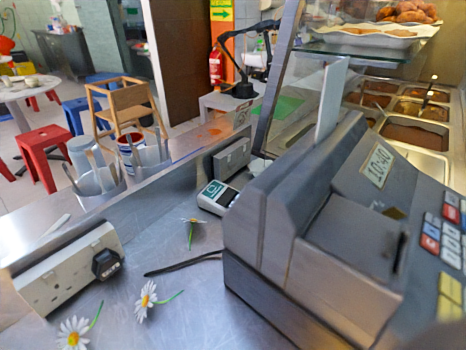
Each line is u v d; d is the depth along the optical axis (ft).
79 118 7.650
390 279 0.750
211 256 1.610
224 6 8.429
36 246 1.237
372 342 0.848
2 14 14.975
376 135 1.575
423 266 0.979
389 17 3.687
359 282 0.769
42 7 16.327
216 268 1.536
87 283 1.410
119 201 1.538
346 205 1.027
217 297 1.382
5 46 12.642
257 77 6.828
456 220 1.214
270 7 9.202
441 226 1.179
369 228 0.920
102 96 12.771
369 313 0.798
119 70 13.781
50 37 14.210
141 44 10.089
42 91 6.033
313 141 1.238
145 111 6.750
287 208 0.856
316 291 0.932
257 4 9.217
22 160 7.516
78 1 12.886
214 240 1.721
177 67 8.817
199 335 1.222
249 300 1.300
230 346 1.182
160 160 2.156
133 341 1.200
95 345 1.186
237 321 1.276
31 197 6.048
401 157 1.526
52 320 1.280
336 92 1.248
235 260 1.221
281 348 1.175
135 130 9.357
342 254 0.823
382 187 1.233
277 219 0.901
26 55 15.856
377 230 0.912
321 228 0.920
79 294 1.397
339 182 1.124
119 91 5.840
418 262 0.988
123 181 1.709
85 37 14.034
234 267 1.249
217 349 1.172
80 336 1.218
